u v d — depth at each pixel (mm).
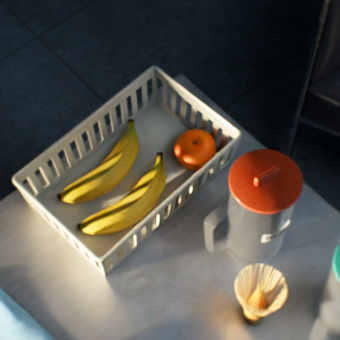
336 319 1018
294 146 2166
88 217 1096
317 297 1034
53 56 2343
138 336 1008
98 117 1106
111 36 2383
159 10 2438
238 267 1058
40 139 2185
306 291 1039
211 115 1102
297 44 2360
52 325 1017
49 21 2417
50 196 1114
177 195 1041
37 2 2458
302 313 1023
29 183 1130
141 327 1014
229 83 2284
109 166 1097
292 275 1051
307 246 1074
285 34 2381
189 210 1105
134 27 2402
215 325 1015
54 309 1028
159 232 1087
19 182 1039
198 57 2337
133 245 1059
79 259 1066
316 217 1097
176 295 1037
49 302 1033
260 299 949
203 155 1102
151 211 1100
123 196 1113
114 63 2328
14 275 1054
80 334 1010
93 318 1021
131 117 1173
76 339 1007
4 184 2108
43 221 1097
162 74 1135
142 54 2345
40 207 1018
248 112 2229
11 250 1074
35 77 2301
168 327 1014
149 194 1074
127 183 1124
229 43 2365
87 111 2235
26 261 1065
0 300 1027
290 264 1060
